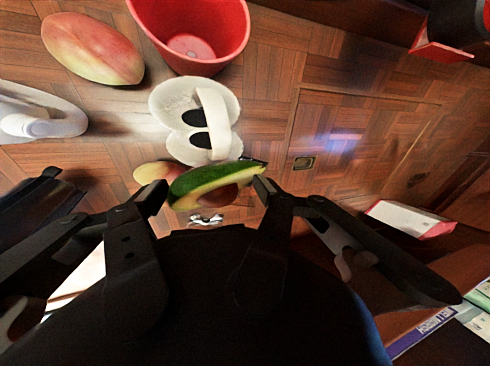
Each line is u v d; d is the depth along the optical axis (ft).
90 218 0.224
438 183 2.514
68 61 0.475
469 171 2.312
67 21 0.415
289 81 0.895
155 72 0.692
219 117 0.397
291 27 0.756
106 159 0.824
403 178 2.027
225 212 1.336
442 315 0.936
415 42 0.529
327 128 1.173
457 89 1.386
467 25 0.455
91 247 0.220
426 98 1.327
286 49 0.801
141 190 0.321
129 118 0.756
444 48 0.518
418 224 1.734
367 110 1.197
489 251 1.346
